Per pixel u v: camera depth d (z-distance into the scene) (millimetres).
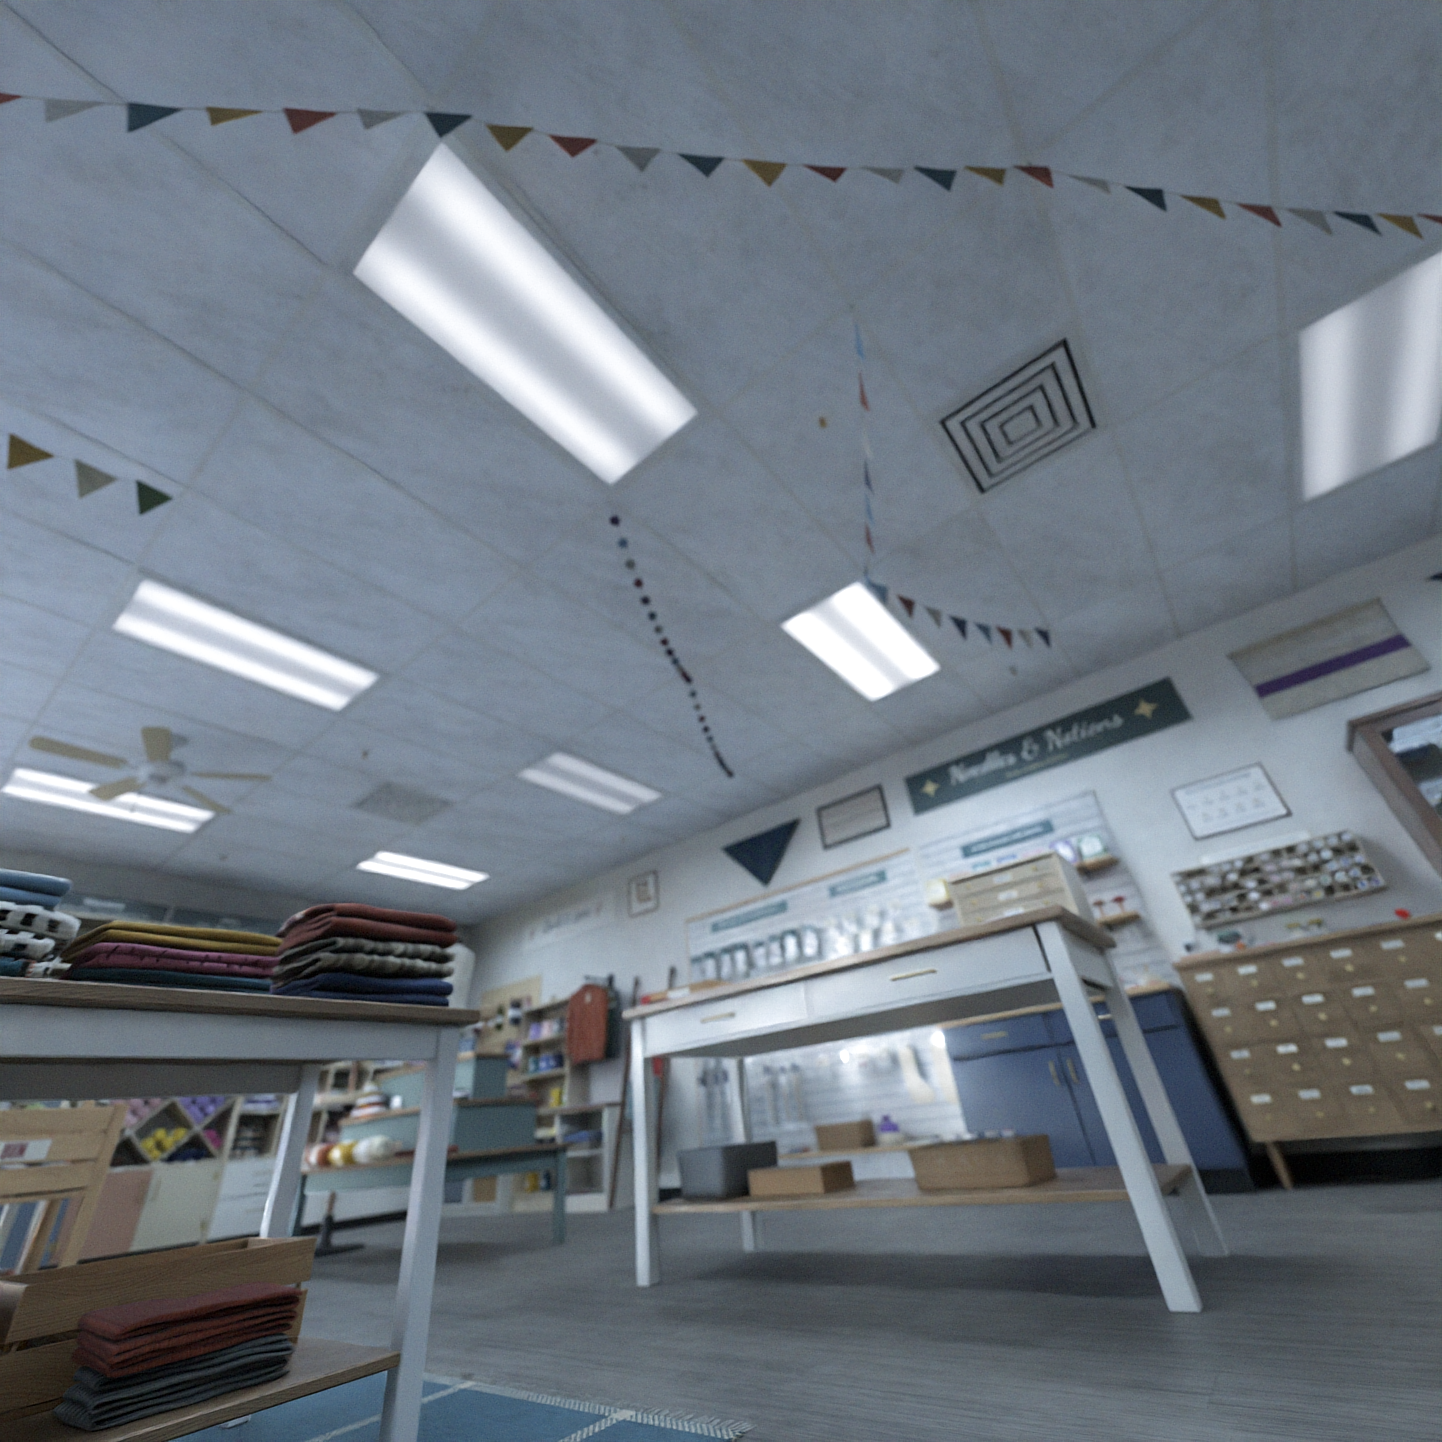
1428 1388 1015
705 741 4802
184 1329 975
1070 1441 971
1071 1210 2897
